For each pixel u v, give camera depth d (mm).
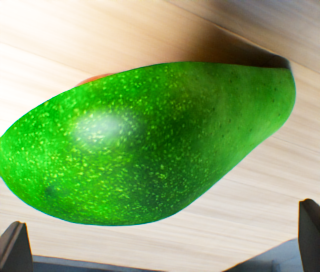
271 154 250
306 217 109
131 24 167
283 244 2965
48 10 159
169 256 363
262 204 300
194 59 185
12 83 187
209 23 170
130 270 2512
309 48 185
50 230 304
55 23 163
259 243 357
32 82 187
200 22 169
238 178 269
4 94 191
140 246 340
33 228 299
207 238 339
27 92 192
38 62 178
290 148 247
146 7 161
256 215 314
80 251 338
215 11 166
